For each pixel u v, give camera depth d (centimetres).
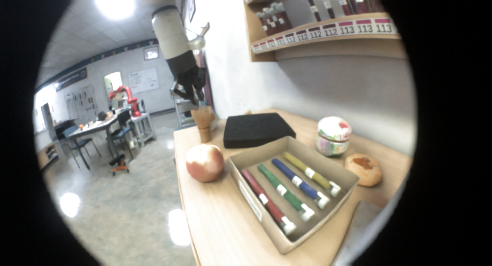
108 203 92.7
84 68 311.6
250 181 20.1
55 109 265.0
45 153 117.7
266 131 34.8
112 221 72.6
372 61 18.7
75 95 306.2
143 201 105.9
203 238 12.5
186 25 246.6
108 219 73.1
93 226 57.6
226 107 130.6
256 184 19.0
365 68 21.4
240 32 74.9
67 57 199.8
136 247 55.6
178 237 72.3
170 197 114.6
